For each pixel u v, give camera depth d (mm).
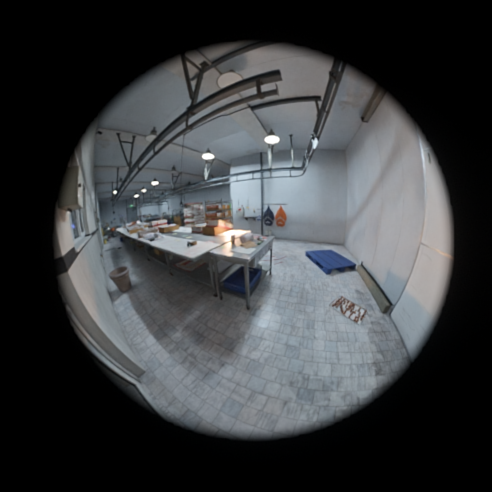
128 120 1124
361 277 2051
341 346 850
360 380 400
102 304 610
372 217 2126
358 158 2430
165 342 916
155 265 2826
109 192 5206
